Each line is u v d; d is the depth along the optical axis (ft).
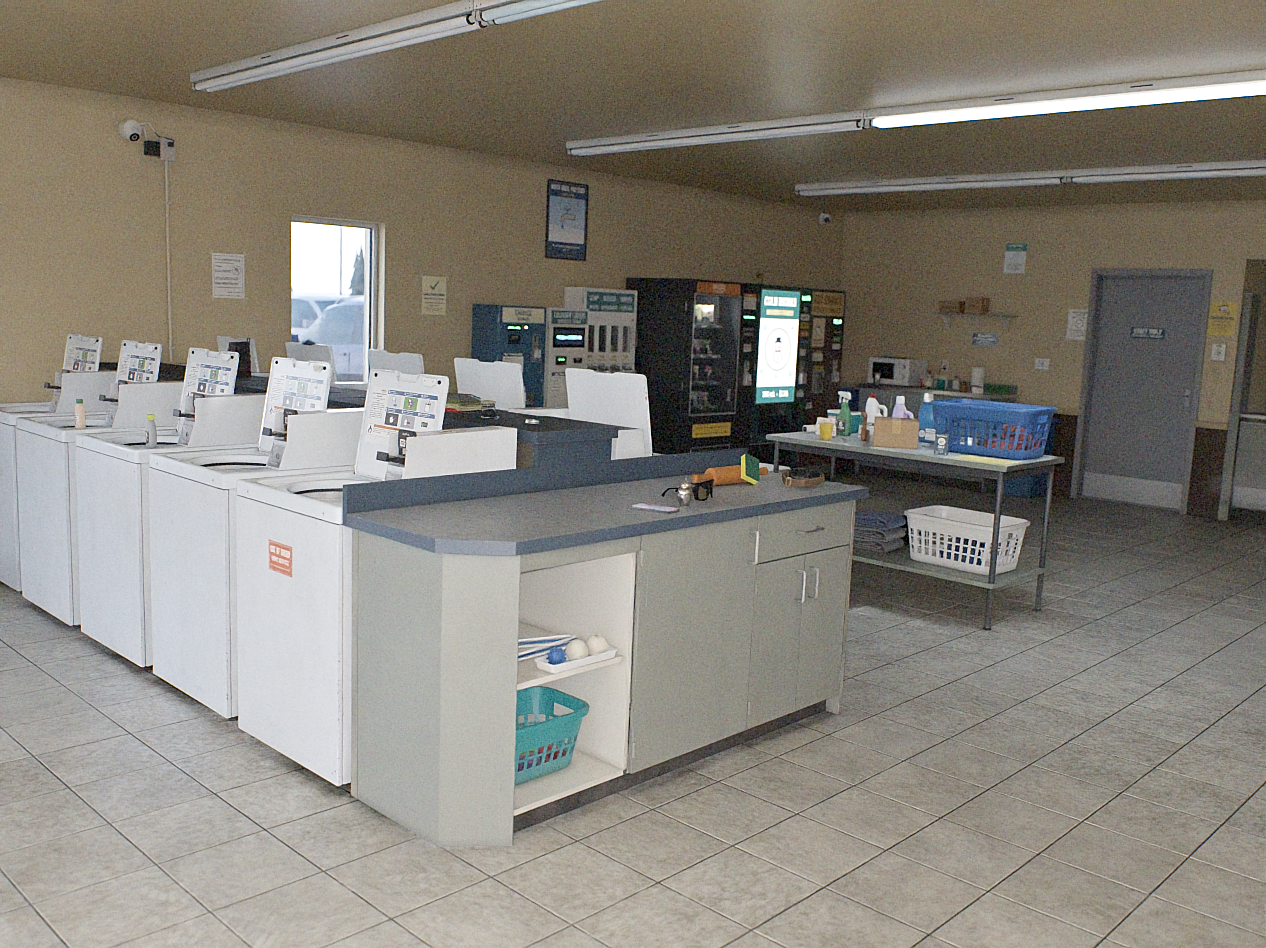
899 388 35.962
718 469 13.725
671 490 13.259
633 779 12.045
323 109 22.145
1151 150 22.748
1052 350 34.214
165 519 14.040
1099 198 31.406
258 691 12.546
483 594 10.211
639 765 11.792
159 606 14.375
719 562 12.323
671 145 23.318
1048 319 34.227
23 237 20.401
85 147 20.967
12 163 20.104
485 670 10.319
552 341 28.479
